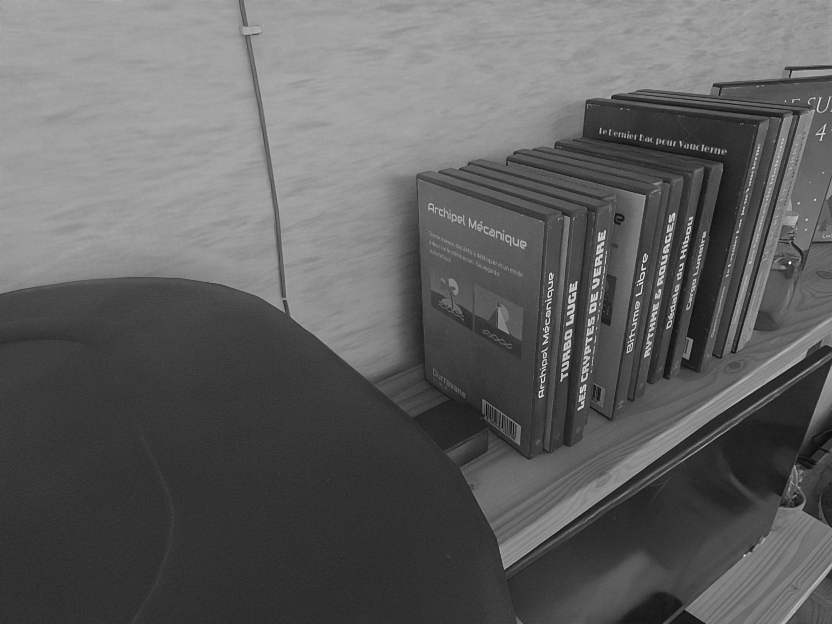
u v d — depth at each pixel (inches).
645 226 12.83
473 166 14.82
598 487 13.80
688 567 27.71
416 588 4.96
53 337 8.92
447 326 15.48
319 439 6.58
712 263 15.80
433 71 15.41
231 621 4.66
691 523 25.49
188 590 4.84
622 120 16.71
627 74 20.10
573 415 14.16
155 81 11.65
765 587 33.86
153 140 12.03
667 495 22.61
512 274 12.59
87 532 5.53
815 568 34.82
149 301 9.95
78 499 5.92
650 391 16.64
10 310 9.86
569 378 13.64
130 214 12.31
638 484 20.77
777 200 15.67
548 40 17.39
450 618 4.79
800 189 21.30
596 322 13.13
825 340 46.34
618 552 22.04
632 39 19.58
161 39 11.44
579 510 13.65
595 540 20.41
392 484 6.01
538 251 11.69
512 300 12.87
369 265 16.58
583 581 21.22
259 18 12.36
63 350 8.60
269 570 5.07
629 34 19.39
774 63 25.67
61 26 10.44
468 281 14.03
